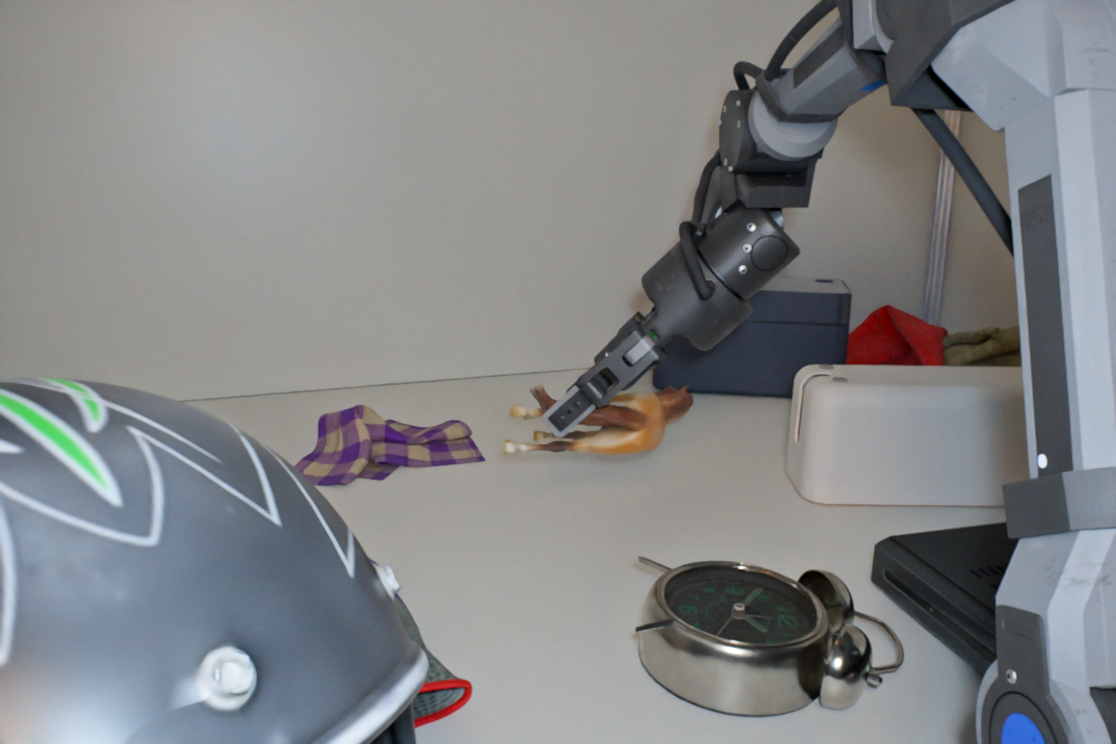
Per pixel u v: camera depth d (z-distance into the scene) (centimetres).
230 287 114.8
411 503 85.8
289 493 27.7
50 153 104.7
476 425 108.1
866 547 77.6
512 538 78.8
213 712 20.9
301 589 24.6
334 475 91.3
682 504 86.2
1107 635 27.4
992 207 38.1
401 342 123.7
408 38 114.5
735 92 61.8
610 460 97.3
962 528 69.8
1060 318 29.4
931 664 60.6
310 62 111.4
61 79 103.3
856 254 144.0
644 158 128.6
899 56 36.0
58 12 101.6
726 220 66.2
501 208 123.7
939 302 149.1
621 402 73.3
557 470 94.4
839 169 139.2
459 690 56.0
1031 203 30.8
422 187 119.6
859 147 139.4
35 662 19.6
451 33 116.0
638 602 68.4
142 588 21.5
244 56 108.9
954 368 90.9
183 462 25.3
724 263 65.3
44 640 19.9
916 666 60.4
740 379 119.7
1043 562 29.2
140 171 108.3
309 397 118.5
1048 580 28.6
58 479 22.7
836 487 85.6
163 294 112.5
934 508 85.6
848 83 49.5
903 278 148.1
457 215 122.0
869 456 84.9
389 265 120.7
